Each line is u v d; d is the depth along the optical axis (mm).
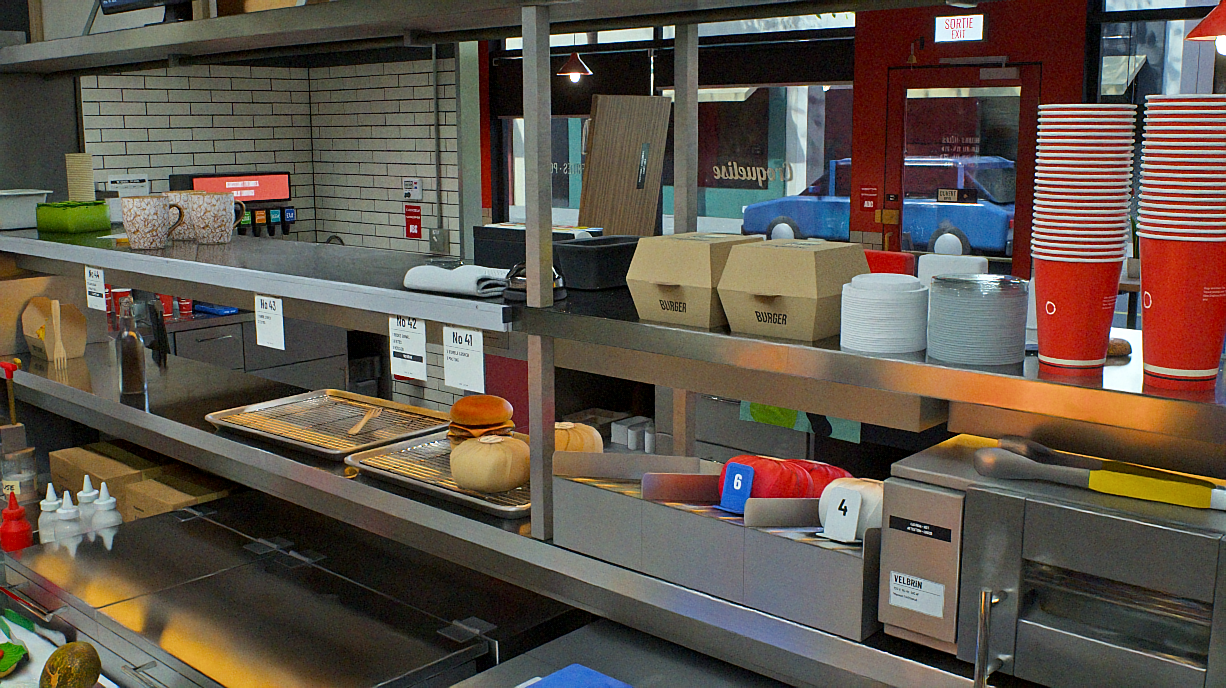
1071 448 1201
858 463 4316
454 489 1780
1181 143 977
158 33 2049
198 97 6157
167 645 1740
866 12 7495
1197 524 1011
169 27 2021
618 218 5115
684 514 1386
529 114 1467
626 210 5138
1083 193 1042
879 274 1256
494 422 1882
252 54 2120
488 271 1707
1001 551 1119
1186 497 1056
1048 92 6787
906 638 1220
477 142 5918
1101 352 1080
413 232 6192
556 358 1632
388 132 6223
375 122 6286
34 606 1941
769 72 8130
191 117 6142
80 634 1928
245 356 5776
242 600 1909
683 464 1732
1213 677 1001
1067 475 1112
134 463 2641
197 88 6147
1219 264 989
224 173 6112
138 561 2081
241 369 5765
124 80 5851
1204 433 978
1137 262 6508
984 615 1090
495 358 6223
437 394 6247
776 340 1271
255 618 1838
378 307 1698
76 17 2915
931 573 1174
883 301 1190
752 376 1412
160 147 6035
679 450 1772
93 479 2566
